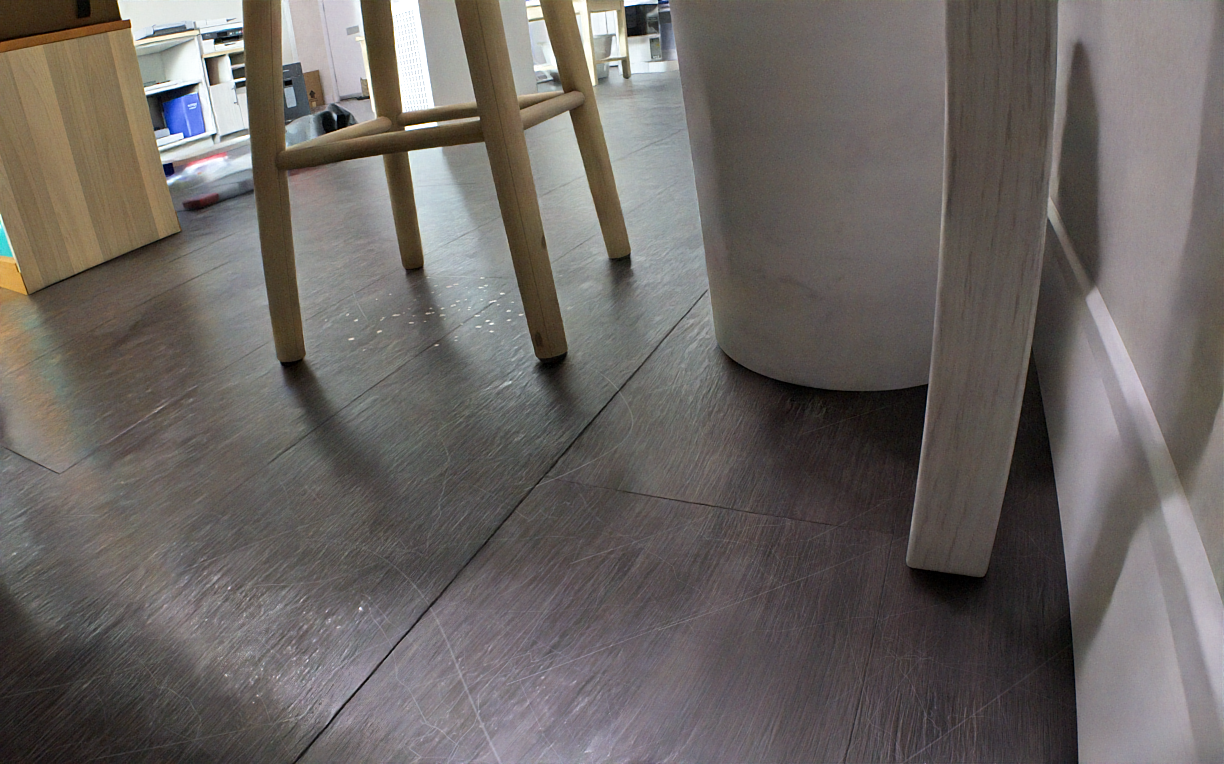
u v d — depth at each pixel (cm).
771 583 30.9
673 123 170.5
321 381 54.8
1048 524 31.7
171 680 27.6
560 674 27.5
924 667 25.6
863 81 34.8
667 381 48.9
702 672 26.9
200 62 378.9
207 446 47.0
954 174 21.7
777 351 46.1
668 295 63.4
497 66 45.3
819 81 35.5
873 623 28.1
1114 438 24.4
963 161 21.4
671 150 133.6
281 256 54.5
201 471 44.0
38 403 58.5
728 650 27.8
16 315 93.3
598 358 53.1
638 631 29.2
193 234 124.2
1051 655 24.9
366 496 39.8
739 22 36.2
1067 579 28.3
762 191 40.9
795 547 32.8
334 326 65.8
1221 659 13.2
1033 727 22.3
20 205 100.9
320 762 24.0
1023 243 21.8
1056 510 32.5
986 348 24.0
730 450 40.7
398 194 73.7
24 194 101.1
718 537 34.1
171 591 33.1
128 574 34.5
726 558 32.7
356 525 37.4
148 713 25.8
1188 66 18.7
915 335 42.6
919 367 43.9
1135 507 20.7
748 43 36.6
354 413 49.2
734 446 41.0
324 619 31.0
